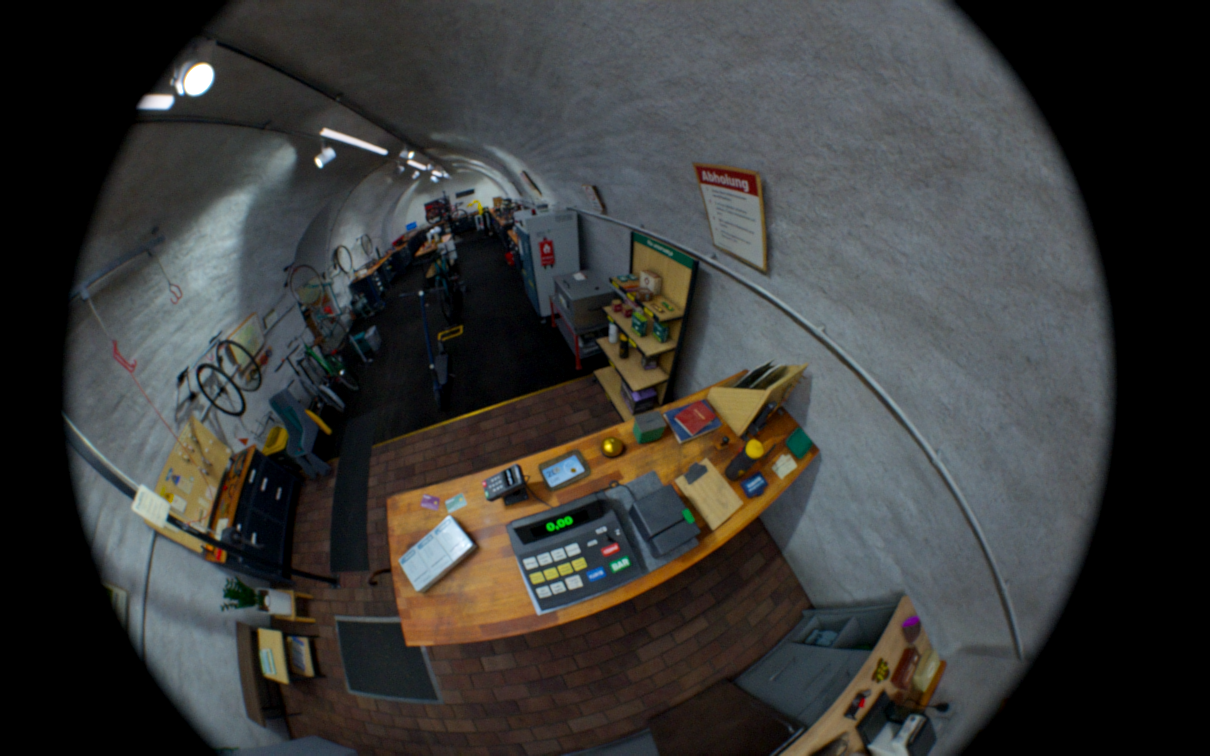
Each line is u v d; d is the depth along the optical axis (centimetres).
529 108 100.2
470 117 135.3
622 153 105.1
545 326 320.5
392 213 585.8
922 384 30.4
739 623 92.2
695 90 36.2
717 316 141.6
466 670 73.4
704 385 183.8
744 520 69.3
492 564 63.4
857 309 49.6
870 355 50.7
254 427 113.0
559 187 247.8
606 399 234.4
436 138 210.8
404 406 232.3
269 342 150.3
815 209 42.4
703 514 73.2
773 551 123.5
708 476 83.1
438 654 77.6
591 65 43.8
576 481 85.6
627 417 202.5
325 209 191.0
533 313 345.3
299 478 150.4
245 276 80.3
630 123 74.3
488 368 269.1
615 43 29.0
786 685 32.7
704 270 131.3
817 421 90.2
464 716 45.5
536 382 251.9
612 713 57.4
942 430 23.5
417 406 232.3
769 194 54.6
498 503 79.1
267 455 110.6
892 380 43.3
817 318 70.8
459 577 58.5
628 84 48.3
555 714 56.7
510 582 59.5
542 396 239.1
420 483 172.6
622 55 33.8
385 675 50.9
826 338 65.7
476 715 48.2
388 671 54.4
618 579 58.1
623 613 110.7
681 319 148.1
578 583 56.9
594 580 57.3
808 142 26.7
